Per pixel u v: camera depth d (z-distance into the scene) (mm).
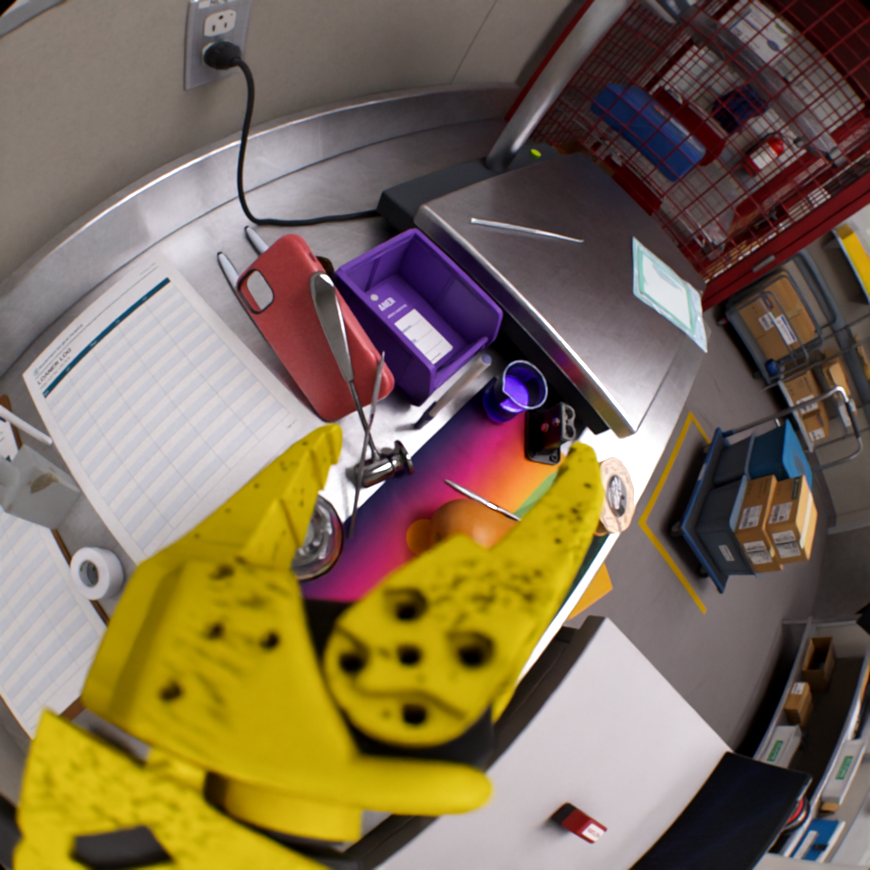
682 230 2440
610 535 442
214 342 344
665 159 553
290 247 272
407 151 510
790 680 1488
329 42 290
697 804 343
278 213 406
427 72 453
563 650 400
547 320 383
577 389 422
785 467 1233
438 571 52
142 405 304
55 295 254
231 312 358
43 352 266
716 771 381
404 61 399
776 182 833
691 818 323
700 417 1971
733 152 1673
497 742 333
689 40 633
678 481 1760
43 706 172
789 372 2262
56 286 248
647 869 271
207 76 229
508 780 302
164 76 190
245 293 313
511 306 392
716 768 386
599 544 432
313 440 106
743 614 1760
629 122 542
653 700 383
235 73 253
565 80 321
